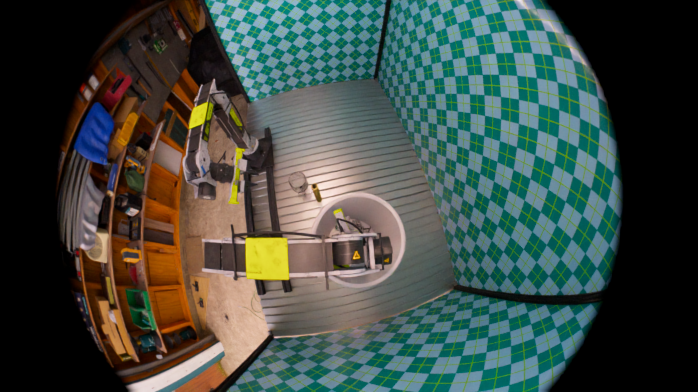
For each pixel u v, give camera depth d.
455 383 0.152
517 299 0.282
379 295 0.678
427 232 0.752
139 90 0.687
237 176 0.500
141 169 0.809
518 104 0.238
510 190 0.345
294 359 0.413
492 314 0.313
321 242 0.288
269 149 0.831
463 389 0.123
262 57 0.724
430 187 0.810
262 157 0.809
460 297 0.547
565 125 0.113
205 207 1.575
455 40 0.336
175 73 1.222
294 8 0.496
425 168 0.818
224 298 1.302
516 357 0.105
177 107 1.545
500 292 0.375
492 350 0.179
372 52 0.850
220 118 0.513
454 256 0.679
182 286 1.174
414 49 0.561
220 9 0.346
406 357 0.321
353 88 1.024
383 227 0.629
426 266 0.705
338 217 0.450
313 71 0.923
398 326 0.527
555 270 0.165
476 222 0.519
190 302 1.191
